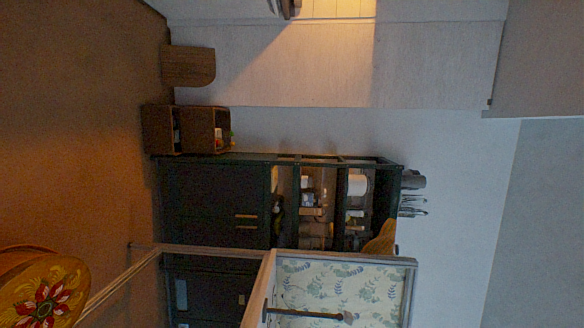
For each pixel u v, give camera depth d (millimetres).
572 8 1035
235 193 1429
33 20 814
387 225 1373
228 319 1602
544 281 1354
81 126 1001
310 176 1482
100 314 1130
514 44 1321
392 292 1233
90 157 1048
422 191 1682
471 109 1489
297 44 1517
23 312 584
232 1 1284
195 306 1608
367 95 1532
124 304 1282
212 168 1414
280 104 1596
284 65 1548
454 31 1419
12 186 772
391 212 1357
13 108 768
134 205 1331
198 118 1414
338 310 1287
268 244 1470
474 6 1387
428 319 1860
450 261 1756
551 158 1340
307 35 1501
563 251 1261
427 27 1429
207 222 1484
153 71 1453
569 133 1253
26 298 589
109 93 1137
